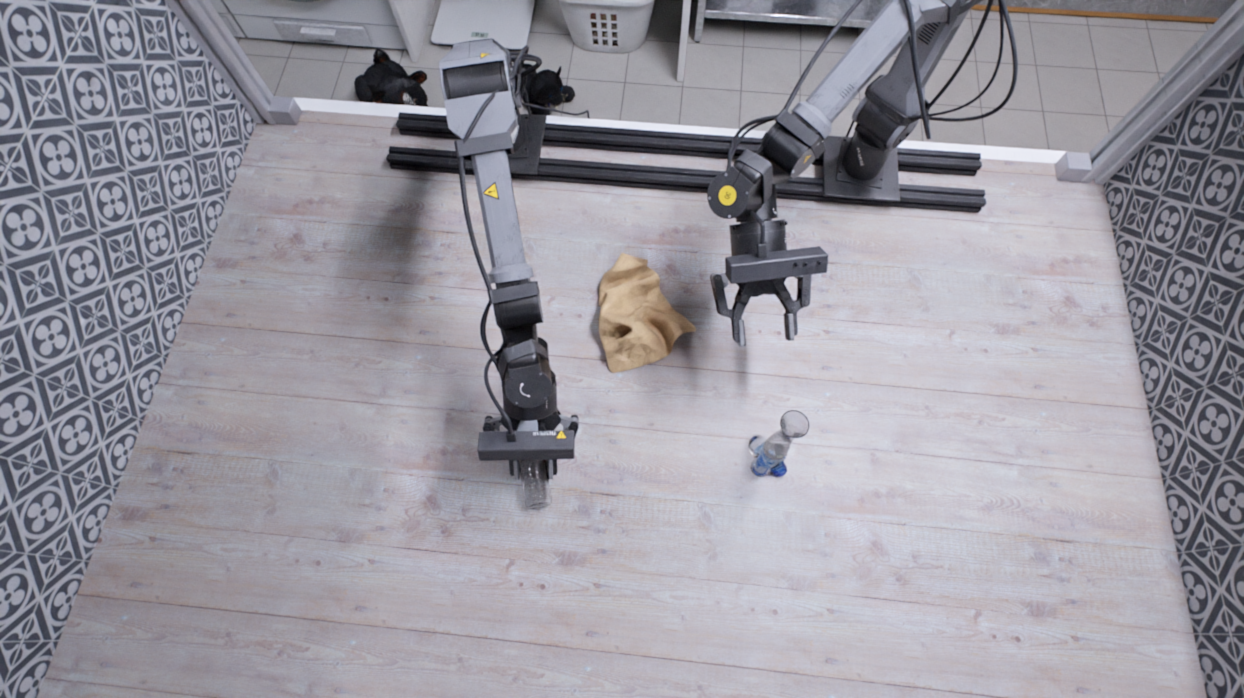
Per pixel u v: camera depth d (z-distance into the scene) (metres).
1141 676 0.926
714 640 0.950
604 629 0.958
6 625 0.883
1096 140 2.259
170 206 1.102
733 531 1.006
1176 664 0.931
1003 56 2.401
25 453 0.887
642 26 2.323
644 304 1.143
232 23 2.418
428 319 1.144
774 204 0.915
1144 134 1.107
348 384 1.103
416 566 0.994
